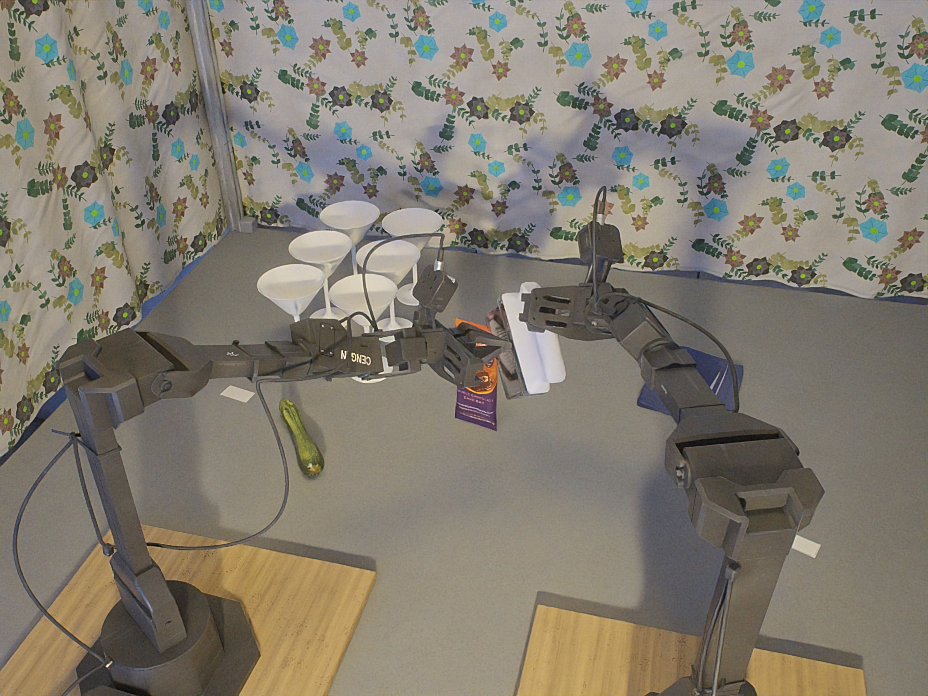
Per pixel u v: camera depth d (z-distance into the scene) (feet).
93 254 5.211
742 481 2.297
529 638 3.692
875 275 5.623
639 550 4.063
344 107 5.959
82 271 5.120
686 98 5.342
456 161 5.980
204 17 5.753
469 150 5.914
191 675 3.352
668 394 2.738
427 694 3.492
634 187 5.723
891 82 5.005
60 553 4.115
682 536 4.126
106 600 3.827
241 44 5.885
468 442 4.679
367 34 5.640
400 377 5.143
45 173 4.705
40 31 4.516
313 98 5.966
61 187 4.860
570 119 5.607
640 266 6.029
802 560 3.998
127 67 5.268
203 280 6.061
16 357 4.719
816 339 5.369
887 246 5.502
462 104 5.737
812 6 4.877
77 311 5.106
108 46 5.044
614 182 5.758
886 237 5.468
